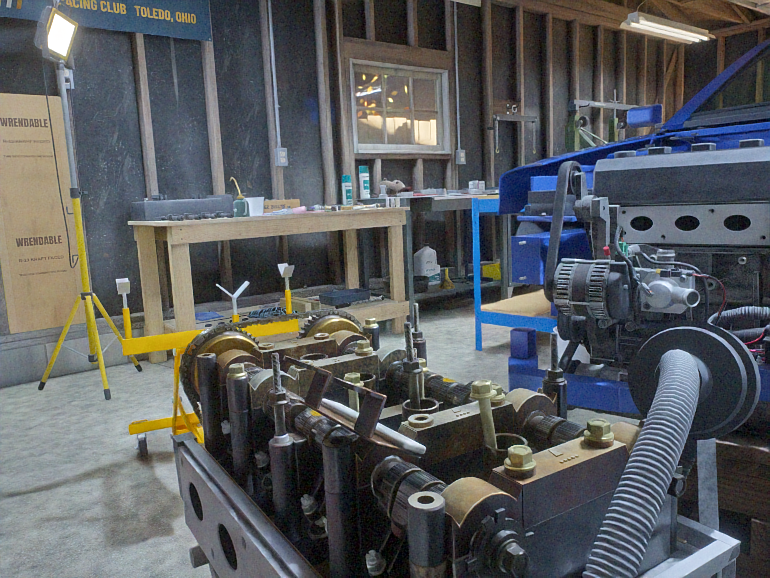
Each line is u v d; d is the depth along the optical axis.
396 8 4.565
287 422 0.506
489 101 5.134
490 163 5.208
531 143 5.643
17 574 1.515
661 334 0.471
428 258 4.539
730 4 6.228
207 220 3.022
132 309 3.573
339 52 4.189
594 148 2.034
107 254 3.463
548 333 3.753
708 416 0.444
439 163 4.962
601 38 6.023
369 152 4.378
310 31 4.140
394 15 4.559
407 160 4.755
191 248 3.760
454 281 4.648
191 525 0.614
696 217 1.314
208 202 3.406
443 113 4.882
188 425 1.909
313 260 4.305
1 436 2.452
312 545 0.486
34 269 3.169
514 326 3.248
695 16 6.793
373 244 4.609
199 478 0.562
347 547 0.390
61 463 2.165
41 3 3.085
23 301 3.150
